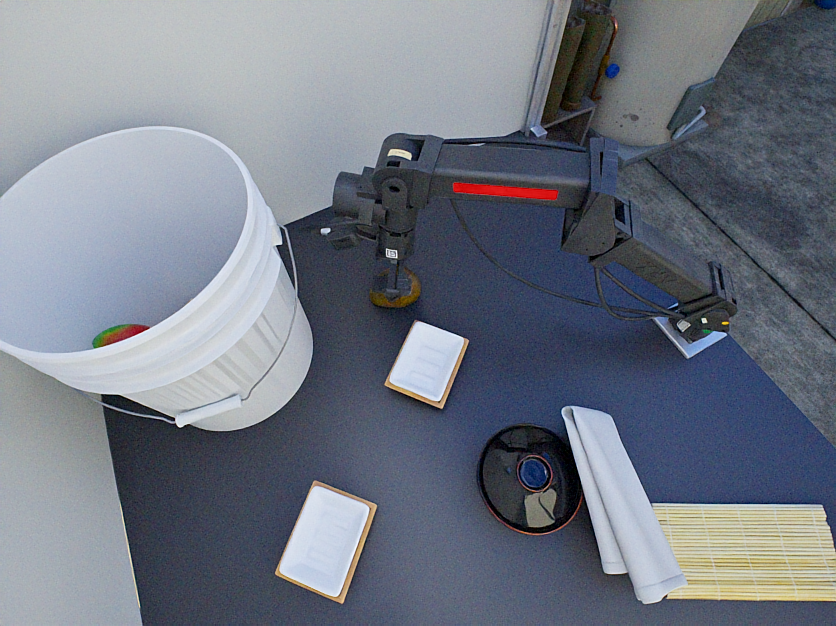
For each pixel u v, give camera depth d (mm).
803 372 1457
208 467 683
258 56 622
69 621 476
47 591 467
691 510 622
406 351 715
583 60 1566
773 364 1474
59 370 422
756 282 1628
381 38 688
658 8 1471
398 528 634
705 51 1540
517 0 746
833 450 662
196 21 553
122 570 598
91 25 505
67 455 597
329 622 582
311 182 852
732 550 598
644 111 1768
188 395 536
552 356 752
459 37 751
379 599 593
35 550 477
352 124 791
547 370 740
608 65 1677
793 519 612
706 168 1907
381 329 787
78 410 666
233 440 702
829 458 657
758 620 565
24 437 537
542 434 626
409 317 796
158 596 601
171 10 531
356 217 619
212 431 709
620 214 570
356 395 731
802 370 1460
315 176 845
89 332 606
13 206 498
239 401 575
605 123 1900
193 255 733
